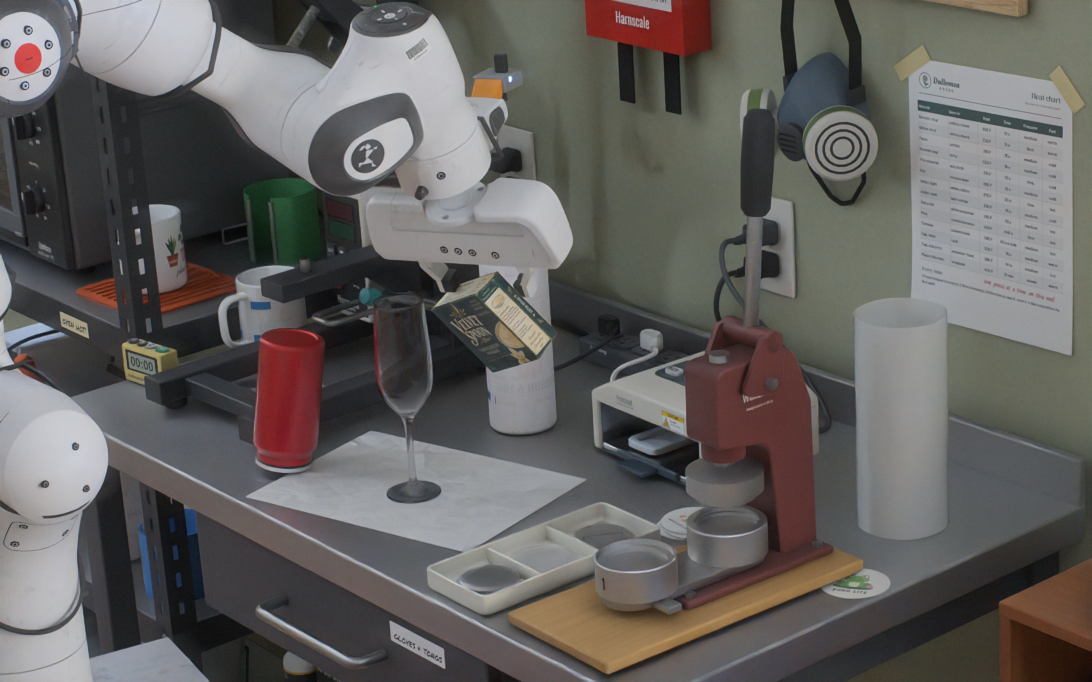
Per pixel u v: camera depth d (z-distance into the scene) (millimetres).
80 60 2051
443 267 2455
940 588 2449
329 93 2225
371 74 2225
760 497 2436
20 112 1935
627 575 2321
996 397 2663
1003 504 2578
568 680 2294
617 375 2986
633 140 3019
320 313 2989
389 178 2388
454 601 2436
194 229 3395
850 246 2775
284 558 2672
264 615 2652
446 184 2312
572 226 3156
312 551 2597
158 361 3003
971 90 2577
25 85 1916
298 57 2302
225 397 2895
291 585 2675
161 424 2920
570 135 3111
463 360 2982
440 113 2269
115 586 3061
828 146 2633
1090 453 2580
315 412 2739
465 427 2858
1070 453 2565
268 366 2710
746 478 2374
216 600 2818
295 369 2705
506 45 3165
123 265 3068
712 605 2360
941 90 2609
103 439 2029
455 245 2393
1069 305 2549
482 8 3183
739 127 2866
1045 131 2514
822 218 2799
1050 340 2579
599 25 2942
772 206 2850
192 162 3369
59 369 3757
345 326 3098
